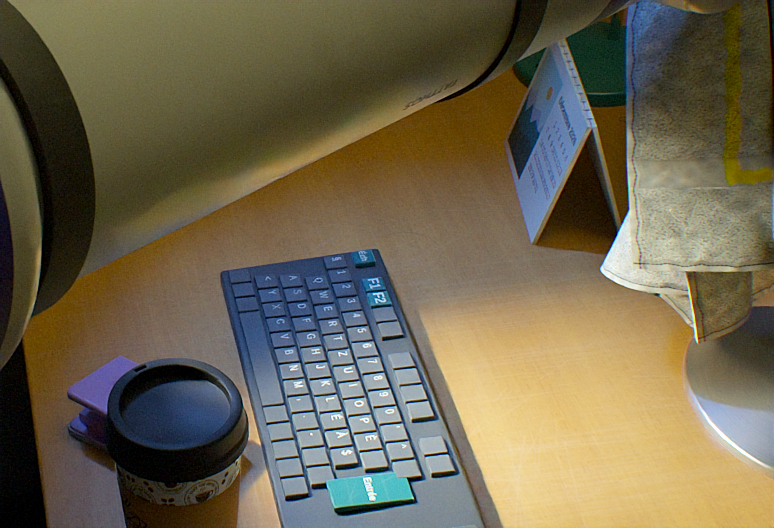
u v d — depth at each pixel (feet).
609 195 4.469
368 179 4.870
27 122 1.397
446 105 5.196
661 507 3.726
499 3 1.940
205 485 3.289
